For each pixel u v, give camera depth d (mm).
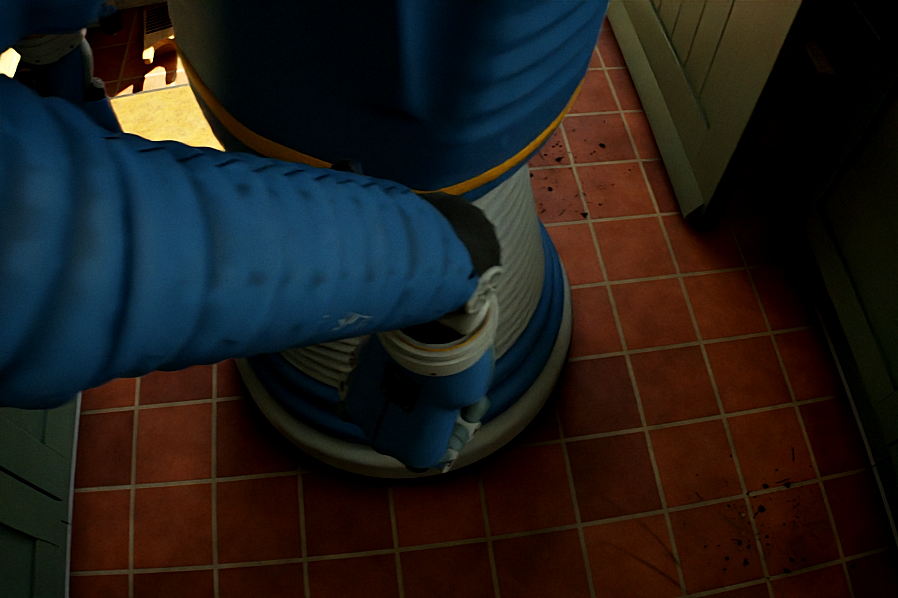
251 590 1086
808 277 1361
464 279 397
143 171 191
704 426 1227
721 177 1279
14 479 871
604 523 1144
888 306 1029
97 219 164
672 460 1197
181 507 1151
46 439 982
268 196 242
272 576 1098
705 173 1347
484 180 638
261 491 1169
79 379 178
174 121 1576
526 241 955
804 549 1112
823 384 1265
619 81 1655
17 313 145
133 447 1202
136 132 1561
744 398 1253
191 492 1164
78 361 171
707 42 1269
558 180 1499
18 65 1487
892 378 1032
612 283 1373
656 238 1427
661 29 1464
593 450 1208
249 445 1209
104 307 169
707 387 1265
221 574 1097
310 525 1141
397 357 500
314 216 269
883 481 1149
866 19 1663
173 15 694
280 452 1203
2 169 137
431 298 366
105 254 165
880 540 1114
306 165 301
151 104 1606
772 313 1341
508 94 539
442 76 518
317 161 637
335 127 600
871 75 977
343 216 288
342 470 1141
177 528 1133
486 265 424
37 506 921
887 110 965
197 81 699
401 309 349
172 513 1145
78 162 164
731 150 1220
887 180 993
